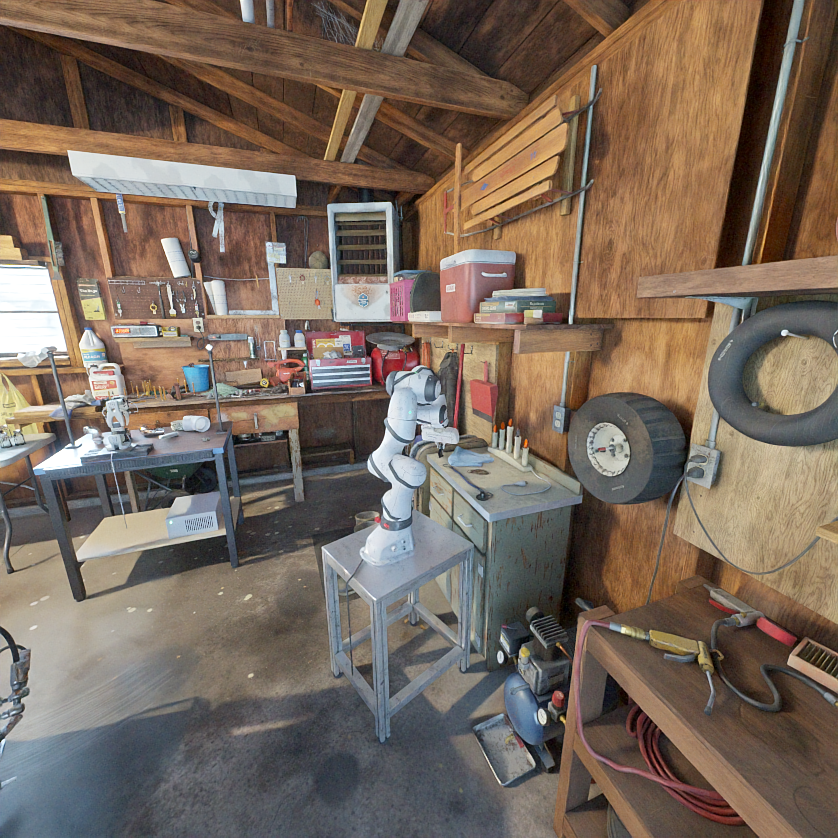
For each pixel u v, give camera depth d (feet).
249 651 5.871
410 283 8.340
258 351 11.007
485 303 5.505
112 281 9.499
